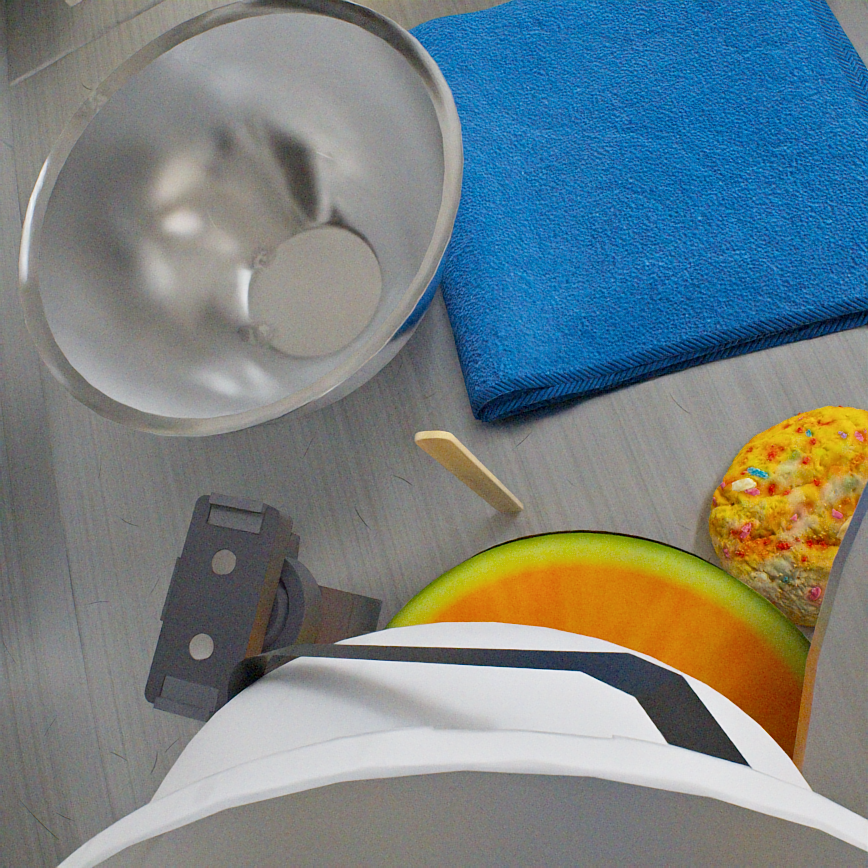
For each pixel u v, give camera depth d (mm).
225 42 328
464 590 246
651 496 307
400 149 336
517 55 363
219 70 339
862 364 298
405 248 344
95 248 342
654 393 317
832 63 321
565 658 57
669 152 334
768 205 316
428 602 248
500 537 319
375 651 75
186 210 366
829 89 319
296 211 374
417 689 79
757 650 220
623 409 318
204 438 368
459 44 366
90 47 456
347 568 333
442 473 332
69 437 389
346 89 337
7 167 438
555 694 78
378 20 296
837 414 282
